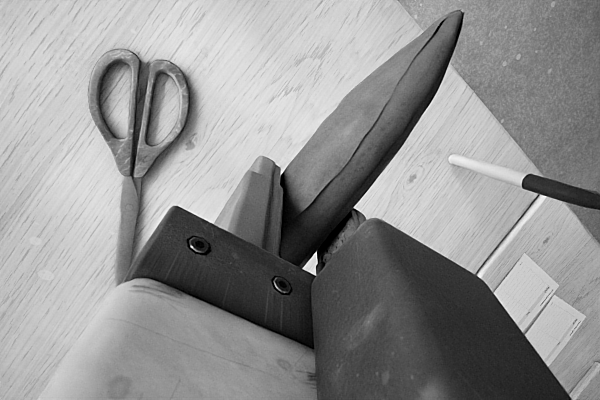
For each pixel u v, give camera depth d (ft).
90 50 0.711
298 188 0.455
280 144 0.900
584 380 1.805
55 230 0.797
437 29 0.466
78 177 0.778
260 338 0.167
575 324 1.623
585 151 4.162
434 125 1.029
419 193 1.091
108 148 0.779
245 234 0.291
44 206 0.775
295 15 0.813
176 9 0.736
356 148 0.445
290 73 0.852
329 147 0.451
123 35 0.721
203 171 0.861
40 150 0.739
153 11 0.724
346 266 0.192
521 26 3.326
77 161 0.767
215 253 0.202
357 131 0.443
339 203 0.456
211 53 0.783
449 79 0.996
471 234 1.220
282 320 0.189
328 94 0.898
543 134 3.858
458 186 1.132
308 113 0.898
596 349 1.774
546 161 4.006
